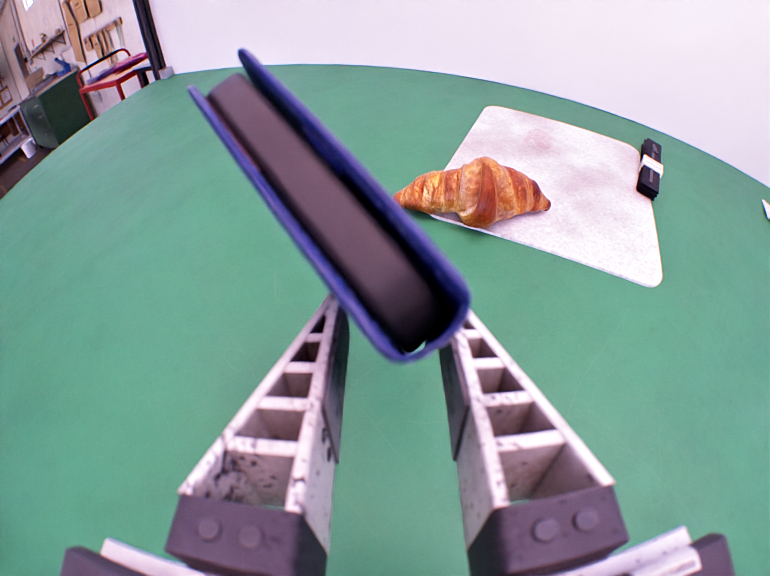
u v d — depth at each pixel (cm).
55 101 247.2
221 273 32.4
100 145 62.0
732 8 25.2
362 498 19.6
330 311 10.3
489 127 47.7
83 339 27.9
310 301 29.7
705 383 21.4
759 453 15.9
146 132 60.6
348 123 50.8
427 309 5.4
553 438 6.1
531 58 55.0
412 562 16.8
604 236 32.5
